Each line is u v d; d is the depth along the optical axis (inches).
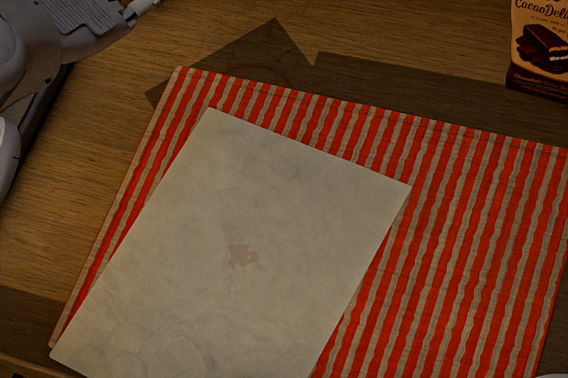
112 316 39.24
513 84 40.71
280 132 41.76
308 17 44.20
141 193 41.50
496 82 41.33
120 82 44.19
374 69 42.50
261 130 41.91
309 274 38.69
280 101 42.42
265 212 40.21
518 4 36.23
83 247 40.87
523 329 36.54
